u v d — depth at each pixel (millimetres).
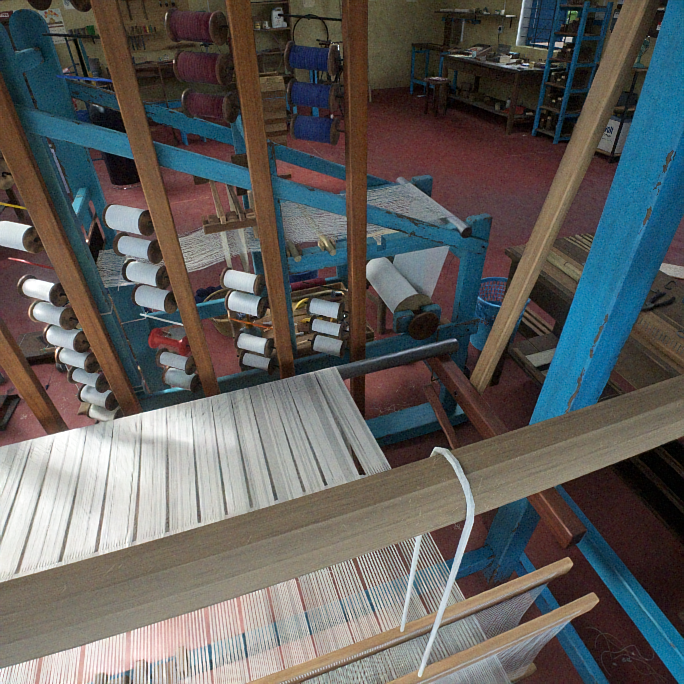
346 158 1088
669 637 867
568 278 1620
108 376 1205
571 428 298
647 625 912
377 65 8095
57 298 1085
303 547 246
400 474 275
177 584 230
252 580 240
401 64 8213
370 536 255
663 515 1423
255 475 967
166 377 1373
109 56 797
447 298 2861
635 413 306
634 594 938
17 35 1118
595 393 901
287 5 6931
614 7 4711
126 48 799
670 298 1484
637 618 938
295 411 1134
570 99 5320
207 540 244
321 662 499
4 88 787
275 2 6769
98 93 1291
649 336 1314
